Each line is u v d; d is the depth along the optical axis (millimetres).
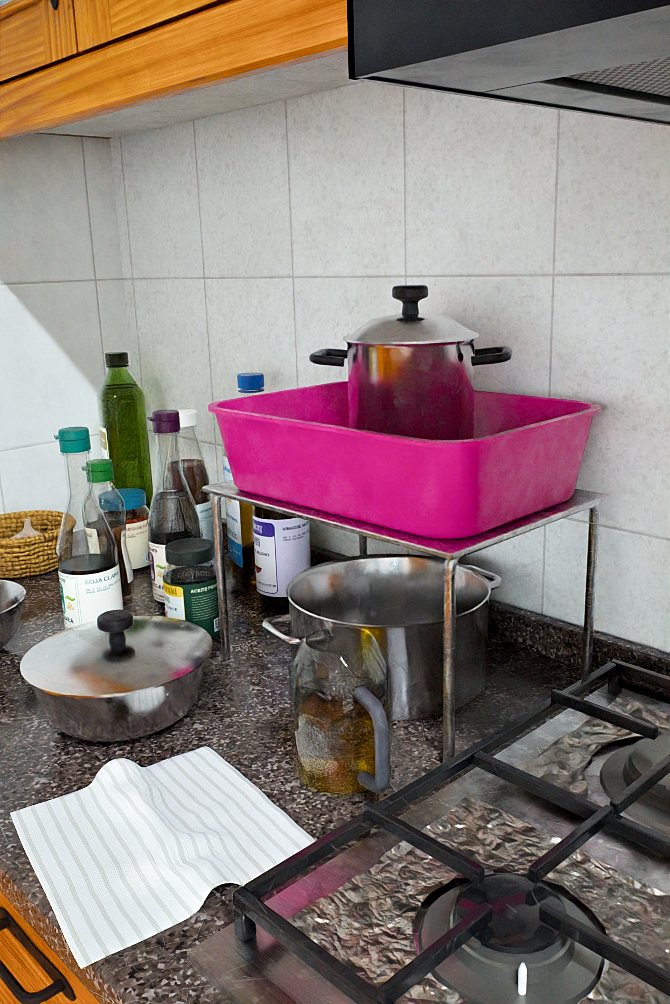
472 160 947
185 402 1432
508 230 932
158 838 673
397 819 629
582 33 330
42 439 1443
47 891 639
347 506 807
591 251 870
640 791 660
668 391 843
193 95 1074
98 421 1506
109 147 1434
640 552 899
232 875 640
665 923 577
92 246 1443
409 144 1002
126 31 783
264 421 850
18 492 1431
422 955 506
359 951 564
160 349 1452
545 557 985
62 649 851
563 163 872
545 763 763
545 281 913
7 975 688
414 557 1020
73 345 1451
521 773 693
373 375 812
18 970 787
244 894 571
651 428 863
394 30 372
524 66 386
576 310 895
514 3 330
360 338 815
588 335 891
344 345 1143
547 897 569
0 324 1364
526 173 903
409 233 1029
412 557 1021
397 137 1012
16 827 715
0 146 1317
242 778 772
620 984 533
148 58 772
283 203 1171
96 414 1501
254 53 681
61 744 839
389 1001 484
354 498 797
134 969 569
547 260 907
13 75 942
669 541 874
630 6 300
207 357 1363
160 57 761
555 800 670
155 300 1433
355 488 791
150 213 1393
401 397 806
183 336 1398
